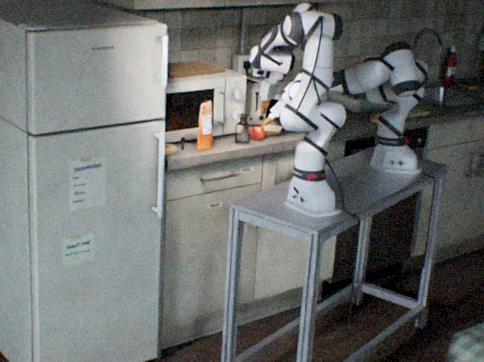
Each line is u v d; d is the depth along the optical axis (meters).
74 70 2.987
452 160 4.529
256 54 3.399
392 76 3.274
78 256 3.209
